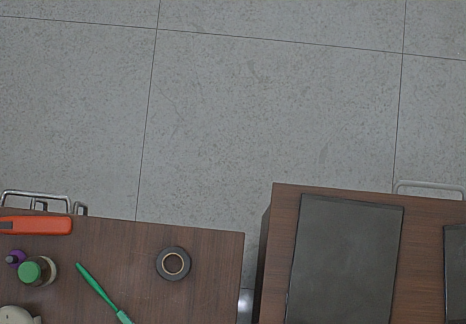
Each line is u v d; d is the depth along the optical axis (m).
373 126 2.270
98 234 1.449
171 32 2.299
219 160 2.264
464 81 2.281
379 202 1.471
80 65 2.292
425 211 1.469
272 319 1.453
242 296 2.229
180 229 1.449
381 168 2.259
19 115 2.280
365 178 2.257
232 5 2.305
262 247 1.838
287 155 2.264
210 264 1.443
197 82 2.285
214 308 1.436
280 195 1.474
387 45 2.292
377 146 2.265
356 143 2.266
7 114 2.281
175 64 2.291
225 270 1.442
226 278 1.441
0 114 2.281
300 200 1.465
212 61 2.291
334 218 1.460
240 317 2.224
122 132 2.274
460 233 1.456
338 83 2.282
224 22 2.301
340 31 2.296
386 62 2.287
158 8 2.306
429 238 1.464
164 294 1.439
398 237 1.456
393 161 2.261
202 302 1.437
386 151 2.264
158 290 1.439
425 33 2.294
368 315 1.443
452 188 1.568
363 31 2.296
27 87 2.288
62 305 1.438
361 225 1.458
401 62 2.287
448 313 1.442
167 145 2.269
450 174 2.256
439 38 2.293
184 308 1.436
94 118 2.278
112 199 2.256
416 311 1.452
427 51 2.289
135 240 1.448
